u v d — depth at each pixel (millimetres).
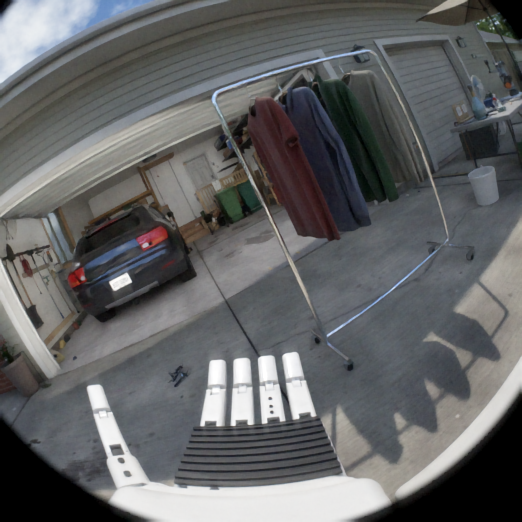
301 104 1269
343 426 935
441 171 3717
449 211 2375
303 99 1220
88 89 2723
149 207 5054
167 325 3094
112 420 138
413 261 1969
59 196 4224
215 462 97
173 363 2149
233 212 9335
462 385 764
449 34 4216
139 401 1702
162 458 1054
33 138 2572
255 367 1689
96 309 3649
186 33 2960
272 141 1310
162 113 3027
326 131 1193
